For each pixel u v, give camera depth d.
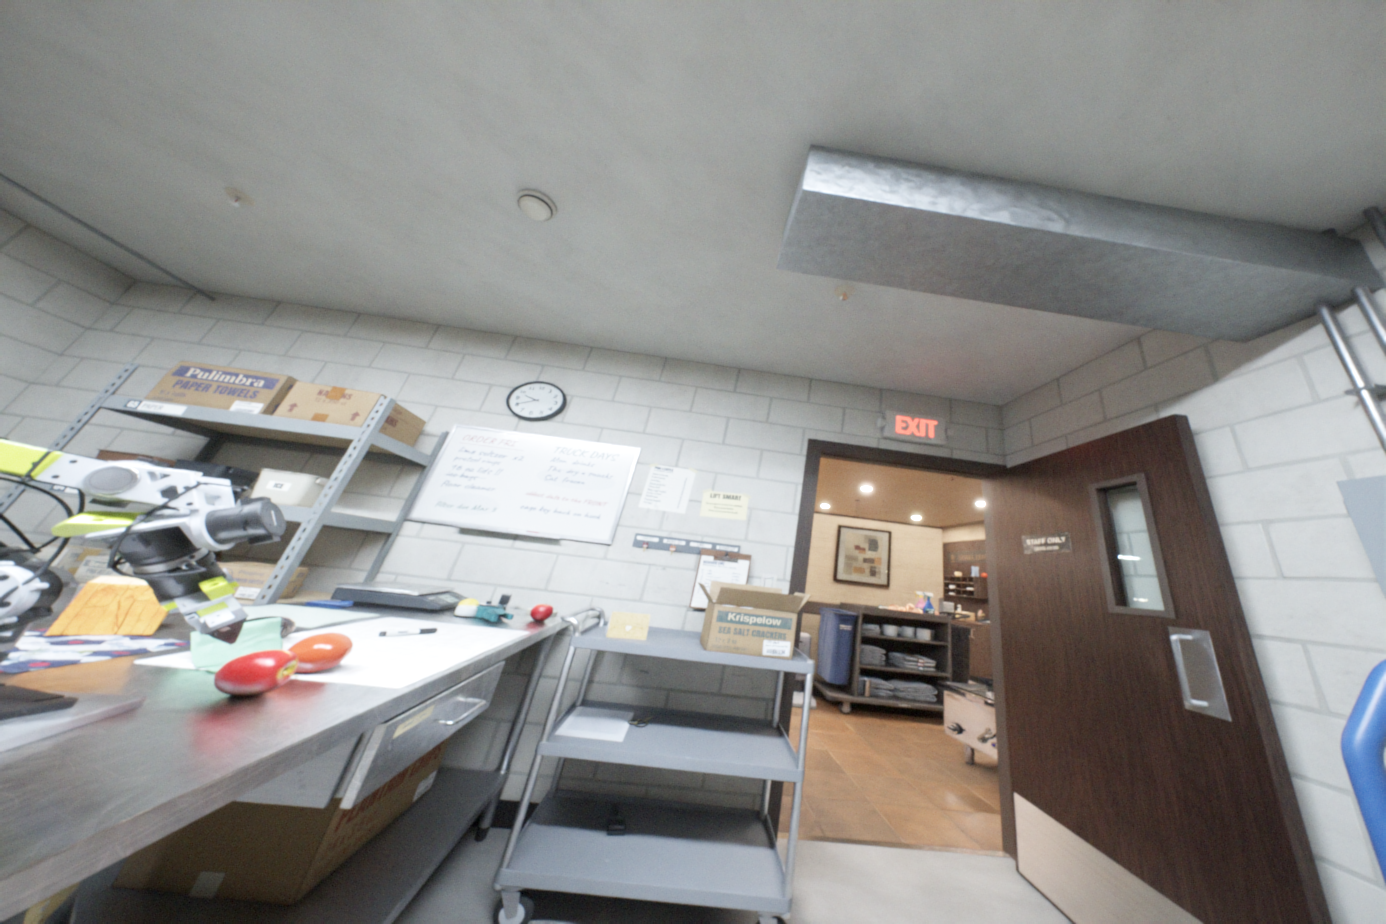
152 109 1.277
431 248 1.743
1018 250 1.141
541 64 1.038
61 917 0.815
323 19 0.999
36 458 0.477
